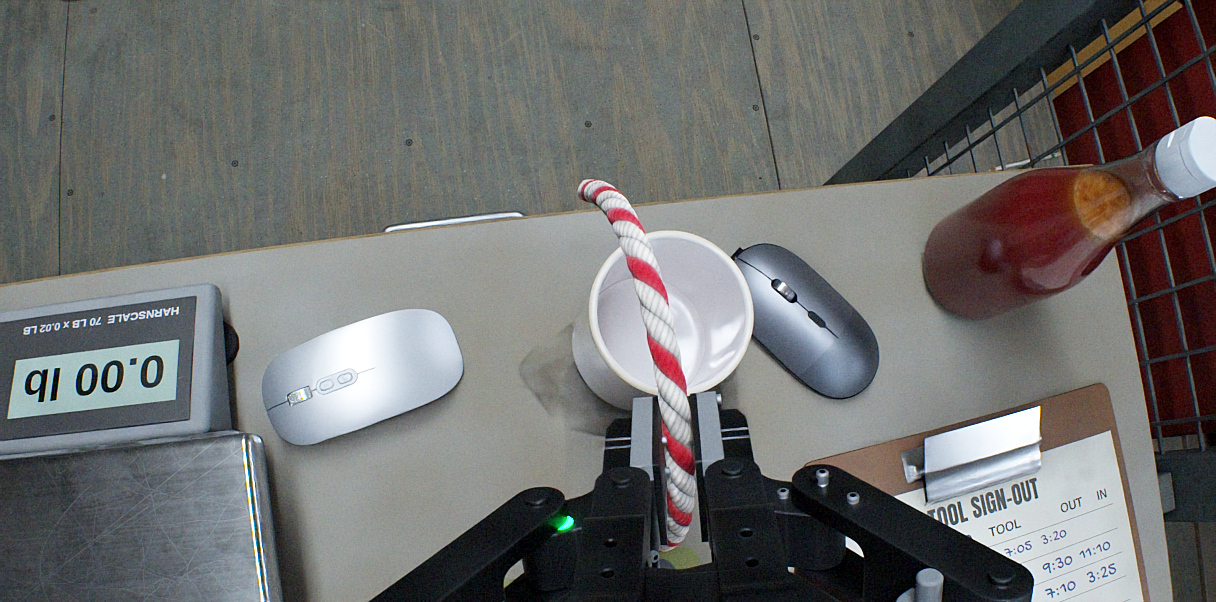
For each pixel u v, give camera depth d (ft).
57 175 4.597
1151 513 1.879
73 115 4.668
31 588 1.280
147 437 1.433
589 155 5.027
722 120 5.172
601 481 0.659
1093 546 1.833
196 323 1.553
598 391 1.687
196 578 1.326
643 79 5.152
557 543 0.633
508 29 5.099
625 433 0.755
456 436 1.711
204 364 1.514
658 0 5.258
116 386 1.468
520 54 5.081
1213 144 1.150
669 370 0.757
